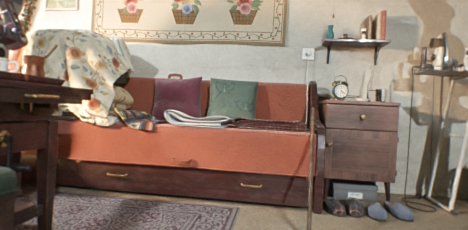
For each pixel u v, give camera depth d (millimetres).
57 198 1847
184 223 1560
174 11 2610
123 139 1954
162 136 1920
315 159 1840
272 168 1835
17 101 924
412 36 2379
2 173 601
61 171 2052
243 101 2276
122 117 1908
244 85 2307
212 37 2575
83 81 1938
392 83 2400
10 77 895
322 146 1800
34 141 1164
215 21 2571
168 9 2619
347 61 2443
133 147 1946
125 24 2672
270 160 1836
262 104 2375
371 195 2135
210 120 1953
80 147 1995
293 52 2497
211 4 2577
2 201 610
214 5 2573
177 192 1949
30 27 2803
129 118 2008
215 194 1917
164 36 2621
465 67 1921
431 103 2363
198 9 2590
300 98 2338
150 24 2646
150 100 2493
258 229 1547
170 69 2631
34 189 2000
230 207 1844
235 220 1647
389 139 2024
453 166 2343
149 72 2656
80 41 2004
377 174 2035
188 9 2597
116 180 2002
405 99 2388
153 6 2642
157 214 1669
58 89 1091
